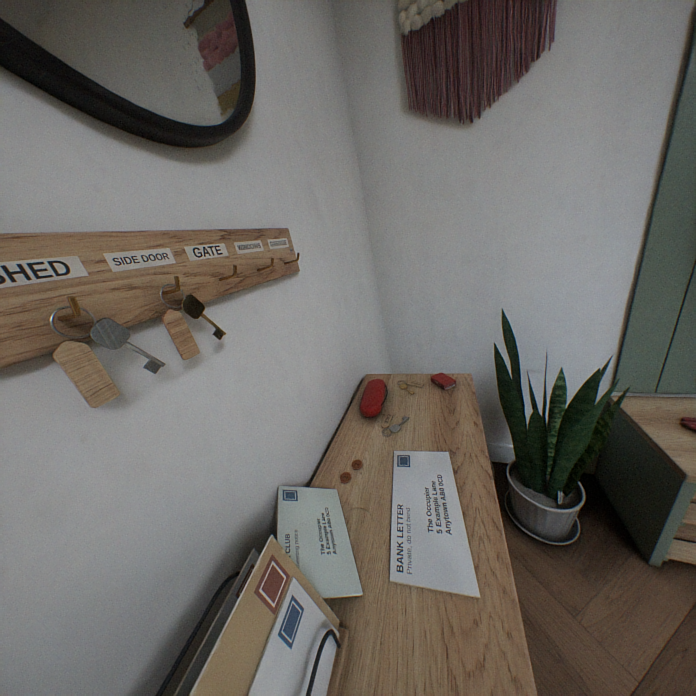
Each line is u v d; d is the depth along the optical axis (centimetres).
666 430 79.0
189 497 28.7
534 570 88.9
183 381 28.8
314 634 25.3
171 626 26.2
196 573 28.9
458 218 92.6
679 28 60.1
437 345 116.7
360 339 87.4
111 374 22.7
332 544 36.3
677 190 69.8
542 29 65.9
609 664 68.1
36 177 19.1
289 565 25.6
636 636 71.3
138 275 23.6
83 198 21.6
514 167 81.1
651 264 78.0
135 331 24.6
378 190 98.3
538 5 66.1
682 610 73.6
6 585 16.9
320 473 50.9
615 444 97.0
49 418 19.1
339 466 51.4
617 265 82.1
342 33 82.6
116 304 21.9
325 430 59.9
